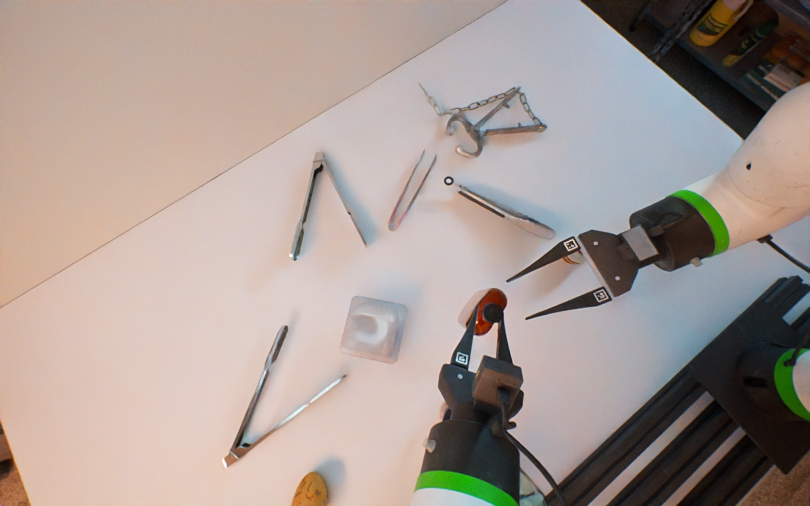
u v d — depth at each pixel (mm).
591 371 709
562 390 699
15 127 510
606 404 691
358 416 689
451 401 382
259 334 736
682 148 853
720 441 635
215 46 594
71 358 726
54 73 488
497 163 847
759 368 627
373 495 651
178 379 712
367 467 664
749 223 395
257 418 690
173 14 519
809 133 293
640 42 2065
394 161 851
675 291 754
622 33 2085
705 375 661
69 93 518
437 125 879
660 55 1626
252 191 832
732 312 740
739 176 374
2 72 453
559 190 825
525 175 837
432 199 821
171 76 589
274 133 847
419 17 835
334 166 849
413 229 800
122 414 695
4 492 1433
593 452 664
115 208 735
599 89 905
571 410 689
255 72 681
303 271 774
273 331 738
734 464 633
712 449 631
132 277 774
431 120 883
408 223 804
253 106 744
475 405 347
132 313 752
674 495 646
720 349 675
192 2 521
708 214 405
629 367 710
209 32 570
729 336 681
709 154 848
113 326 744
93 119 567
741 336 681
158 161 708
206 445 677
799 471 1427
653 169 838
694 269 767
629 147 856
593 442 672
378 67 887
